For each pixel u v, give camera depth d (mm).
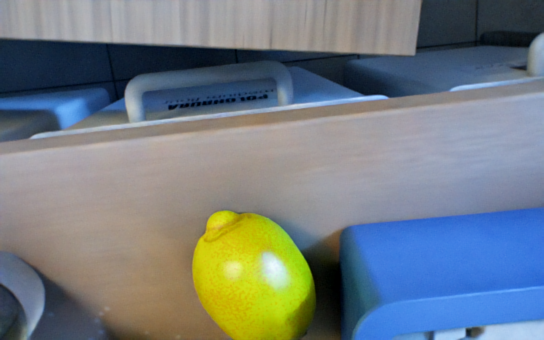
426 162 336
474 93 348
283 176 331
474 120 330
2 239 327
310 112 341
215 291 277
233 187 330
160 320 357
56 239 331
